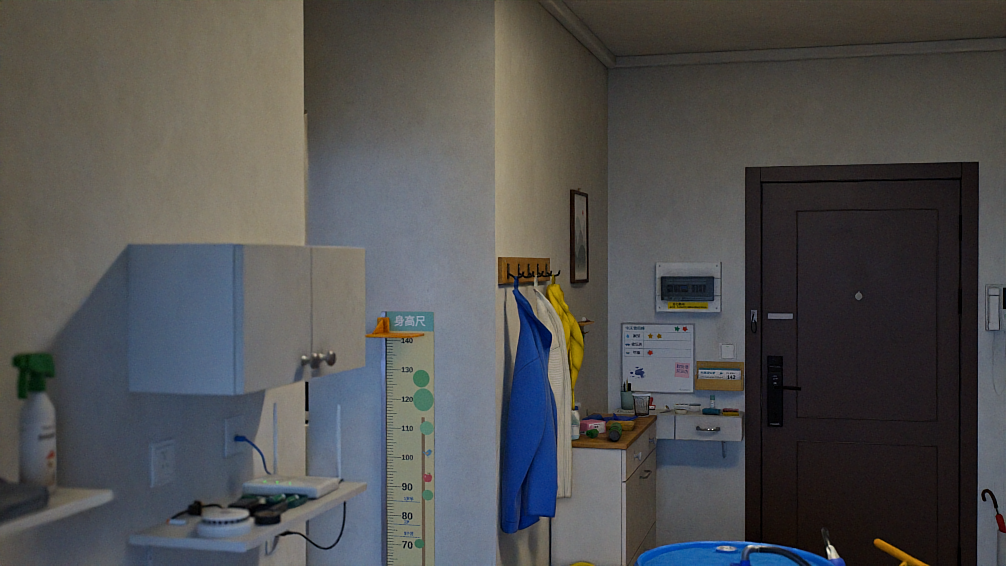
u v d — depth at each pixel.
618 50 5.718
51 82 1.955
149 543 2.169
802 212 5.701
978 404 5.501
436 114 3.900
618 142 5.935
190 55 2.390
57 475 1.972
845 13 4.884
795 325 5.717
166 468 2.287
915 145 5.559
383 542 3.954
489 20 3.847
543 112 4.536
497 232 3.880
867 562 5.644
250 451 2.647
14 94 1.864
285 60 2.819
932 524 5.563
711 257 5.820
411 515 3.936
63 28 1.986
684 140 5.847
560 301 4.477
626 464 4.565
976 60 5.482
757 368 5.756
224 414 2.530
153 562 2.259
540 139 4.487
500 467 3.922
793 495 5.731
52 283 1.958
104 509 2.103
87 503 1.782
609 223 5.953
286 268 2.286
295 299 2.326
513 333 4.089
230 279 2.118
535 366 3.865
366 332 3.977
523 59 4.223
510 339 4.048
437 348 3.910
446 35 3.887
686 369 5.847
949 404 5.535
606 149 5.912
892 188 5.589
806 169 5.681
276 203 2.773
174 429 2.333
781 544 5.750
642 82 5.898
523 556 4.234
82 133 2.038
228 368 2.121
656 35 5.345
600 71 5.743
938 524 5.556
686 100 5.841
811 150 5.685
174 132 2.331
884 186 5.599
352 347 2.613
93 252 2.070
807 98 5.687
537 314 4.193
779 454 5.746
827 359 5.679
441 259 3.902
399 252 3.941
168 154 2.309
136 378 2.172
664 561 2.916
